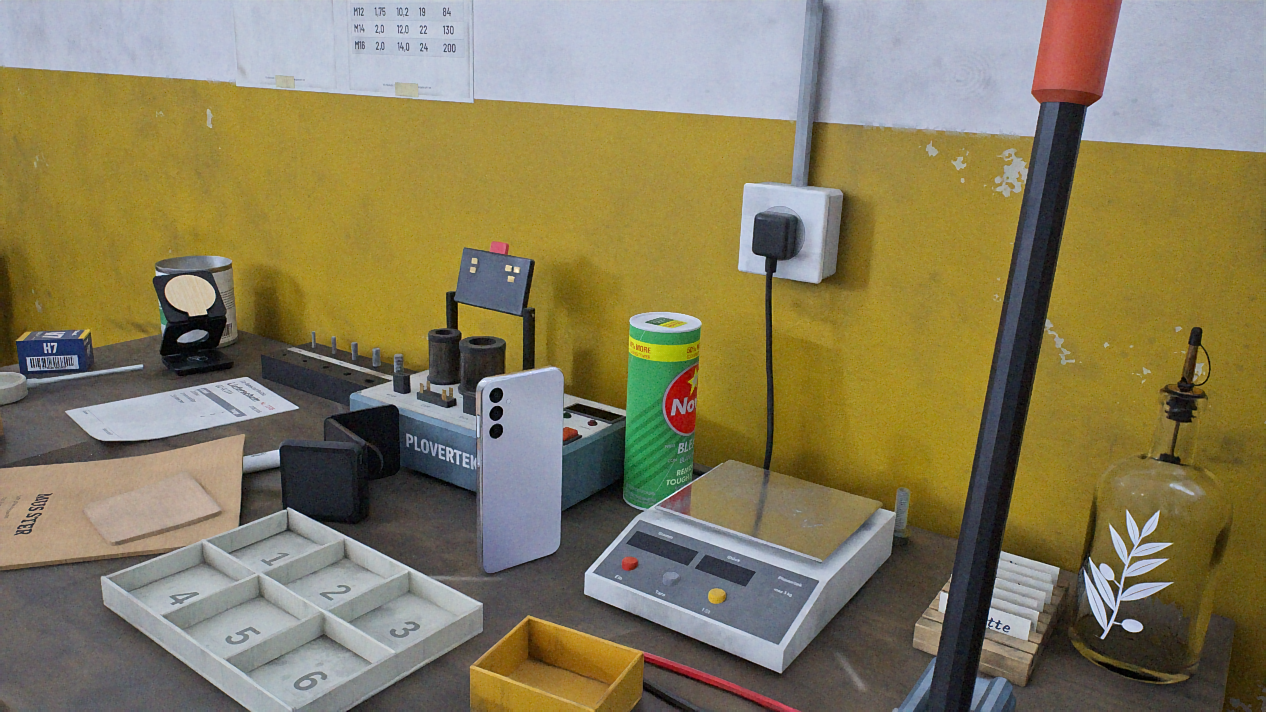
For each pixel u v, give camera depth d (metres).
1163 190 0.755
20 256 1.862
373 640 0.658
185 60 1.434
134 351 1.338
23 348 1.219
